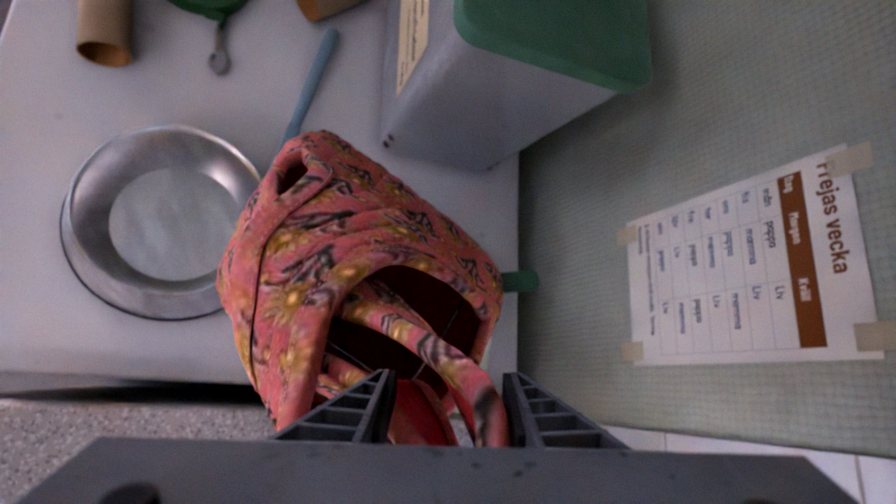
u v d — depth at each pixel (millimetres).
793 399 362
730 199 430
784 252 382
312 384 157
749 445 377
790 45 406
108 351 460
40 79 486
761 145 416
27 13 494
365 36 650
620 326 528
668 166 503
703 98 477
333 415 111
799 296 367
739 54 448
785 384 369
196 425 432
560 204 659
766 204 400
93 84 505
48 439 389
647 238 509
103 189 462
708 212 448
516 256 670
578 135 647
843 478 320
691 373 442
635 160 546
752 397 390
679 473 65
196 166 514
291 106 586
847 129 358
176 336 485
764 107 418
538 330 660
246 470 64
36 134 475
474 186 668
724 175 443
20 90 477
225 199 525
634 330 505
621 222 551
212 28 568
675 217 481
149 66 531
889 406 311
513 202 688
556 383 609
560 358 610
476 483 62
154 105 524
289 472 64
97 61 507
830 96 372
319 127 595
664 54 532
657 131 523
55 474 62
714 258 435
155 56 536
